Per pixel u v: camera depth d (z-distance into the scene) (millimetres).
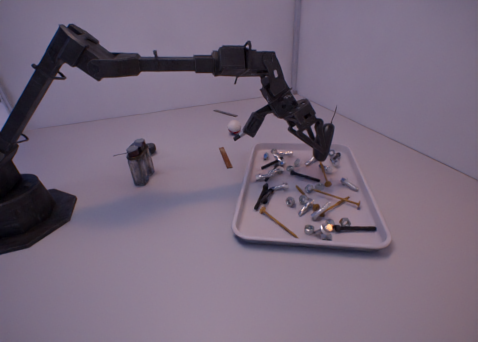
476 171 625
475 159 622
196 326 364
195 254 472
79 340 356
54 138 978
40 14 910
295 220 534
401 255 449
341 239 485
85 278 440
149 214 574
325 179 639
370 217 530
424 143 736
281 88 511
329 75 1065
